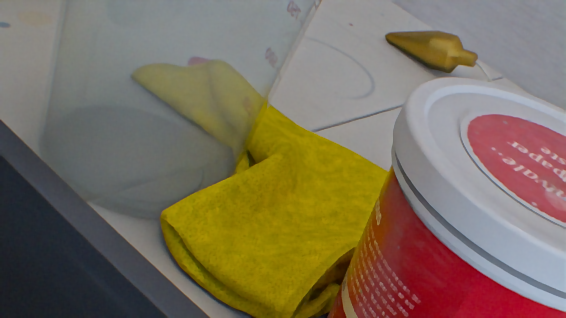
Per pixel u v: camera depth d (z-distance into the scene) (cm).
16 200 25.8
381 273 32.8
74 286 25.2
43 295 26.1
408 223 31.3
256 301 37.4
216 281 38.5
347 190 47.3
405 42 70.7
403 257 31.7
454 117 33.5
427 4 204.2
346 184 47.9
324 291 39.6
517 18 193.6
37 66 47.6
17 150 26.1
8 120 42.5
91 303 25.0
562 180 32.9
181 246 38.8
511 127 34.9
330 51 65.6
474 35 200.2
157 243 40.1
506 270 29.0
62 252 25.1
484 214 28.3
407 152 30.7
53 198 25.1
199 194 39.8
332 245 40.0
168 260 39.5
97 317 25.0
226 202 40.6
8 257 26.6
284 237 41.5
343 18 72.2
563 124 37.8
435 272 30.7
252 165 46.8
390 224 32.4
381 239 32.9
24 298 26.7
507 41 196.4
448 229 29.6
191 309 23.9
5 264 26.8
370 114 60.1
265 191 42.3
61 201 25.1
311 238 41.3
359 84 63.0
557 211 30.7
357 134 56.7
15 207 25.9
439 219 29.8
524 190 30.9
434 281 30.8
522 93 38.0
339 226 44.0
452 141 31.7
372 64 66.9
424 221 30.7
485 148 32.3
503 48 197.4
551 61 192.3
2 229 26.5
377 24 74.3
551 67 192.7
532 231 28.3
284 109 55.4
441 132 32.0
